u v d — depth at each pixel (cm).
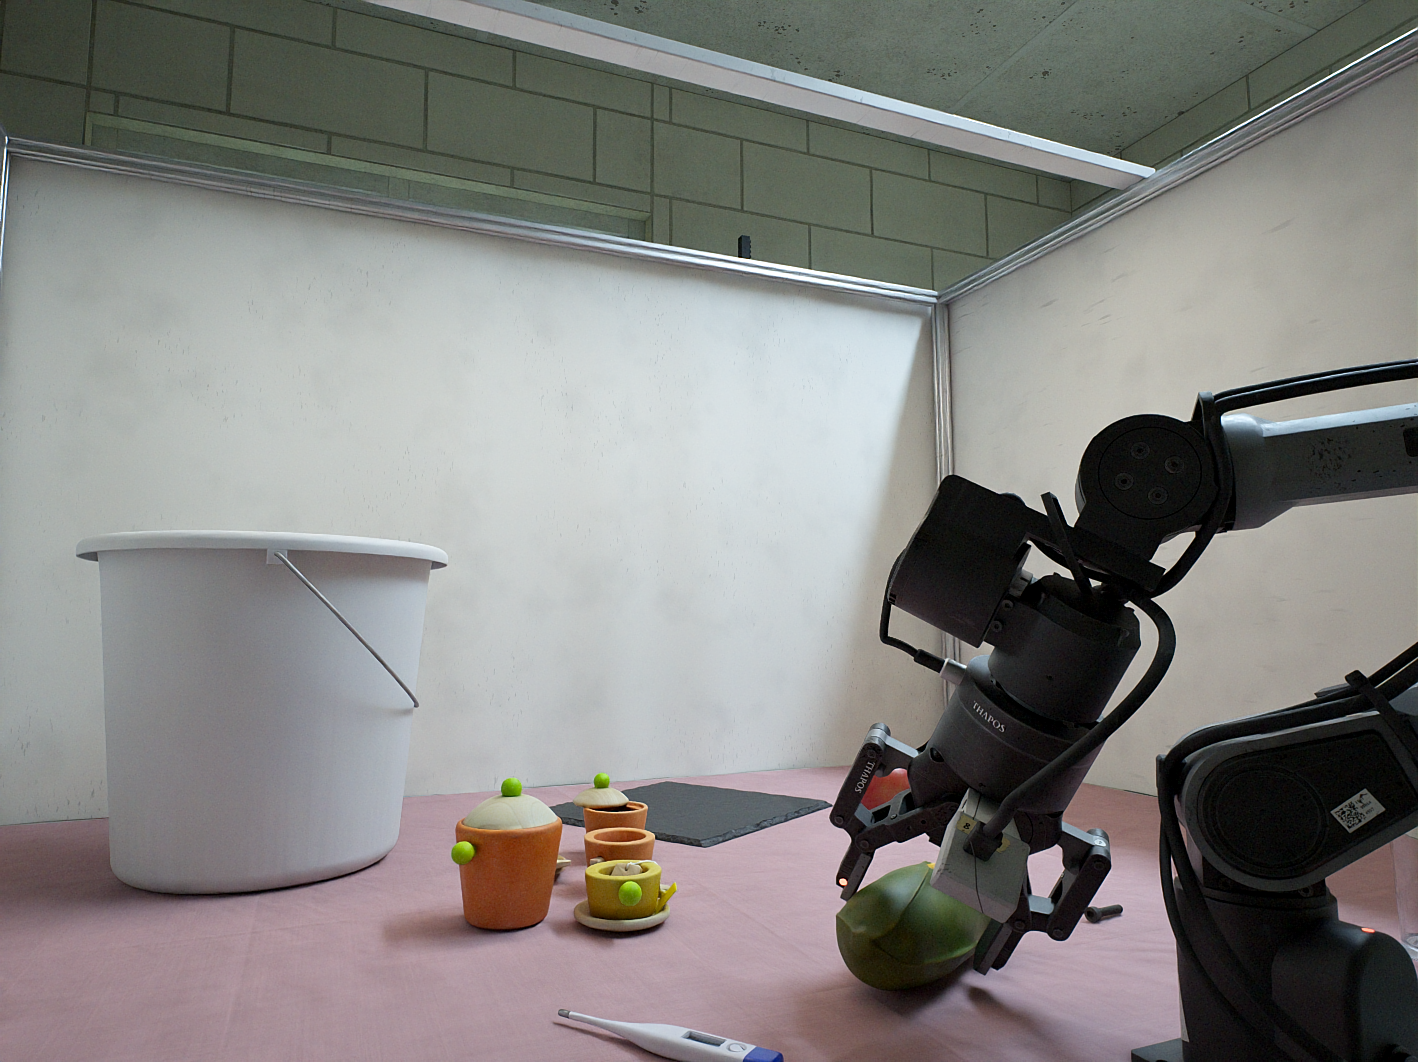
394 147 205.4
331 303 114.1
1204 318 106.0
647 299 131.1
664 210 229.8
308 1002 49.6
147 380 105.1
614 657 123.6
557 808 100.5
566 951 57.4
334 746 73.1
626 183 226.5
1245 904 38.9
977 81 232.4
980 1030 45.8
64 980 52.9
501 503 119.8
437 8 80.7
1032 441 131.2
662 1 202.4
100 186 105.4
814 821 96.0
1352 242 90.9
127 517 103.1
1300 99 93.9
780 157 244.6
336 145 200.5
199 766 68.9
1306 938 37.5
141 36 187.7
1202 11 206.4
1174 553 108.3
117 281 105.1
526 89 218.9
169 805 69.0
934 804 48.2
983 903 40.3
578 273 127.3
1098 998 49.7
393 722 78.7
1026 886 50.2
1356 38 204.8
